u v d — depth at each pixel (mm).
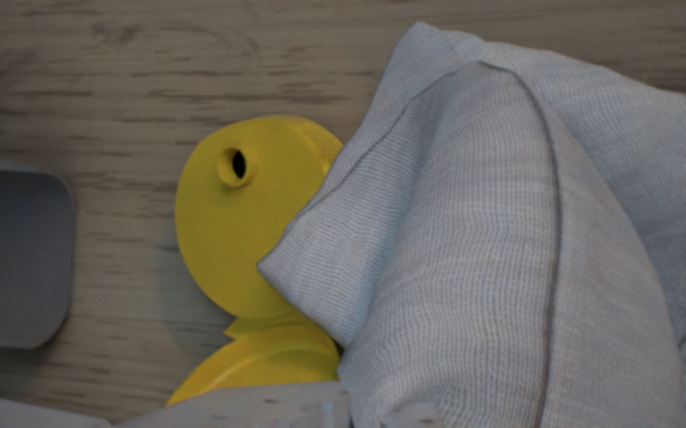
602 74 255
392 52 275
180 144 317
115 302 331
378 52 289
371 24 289
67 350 340
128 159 325
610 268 222
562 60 259
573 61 259
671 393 225
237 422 185
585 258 216
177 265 320
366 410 193
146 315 326
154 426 183
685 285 252
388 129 277
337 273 275
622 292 223
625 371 217
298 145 286
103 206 330
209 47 310
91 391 337
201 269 302
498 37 275
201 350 319
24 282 343
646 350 223
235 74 307
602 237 222
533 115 226
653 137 246
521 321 205
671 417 223
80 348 338
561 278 210
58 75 333
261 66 304
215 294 300
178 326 322
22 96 340
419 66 270
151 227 323
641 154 248
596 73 255
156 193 321
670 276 254
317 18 295
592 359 212
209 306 317
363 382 198
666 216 249
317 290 275
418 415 192
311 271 276
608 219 227
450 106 242
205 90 312
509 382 201
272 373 293
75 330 338
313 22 296
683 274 252
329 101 296
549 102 256
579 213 217
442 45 266
